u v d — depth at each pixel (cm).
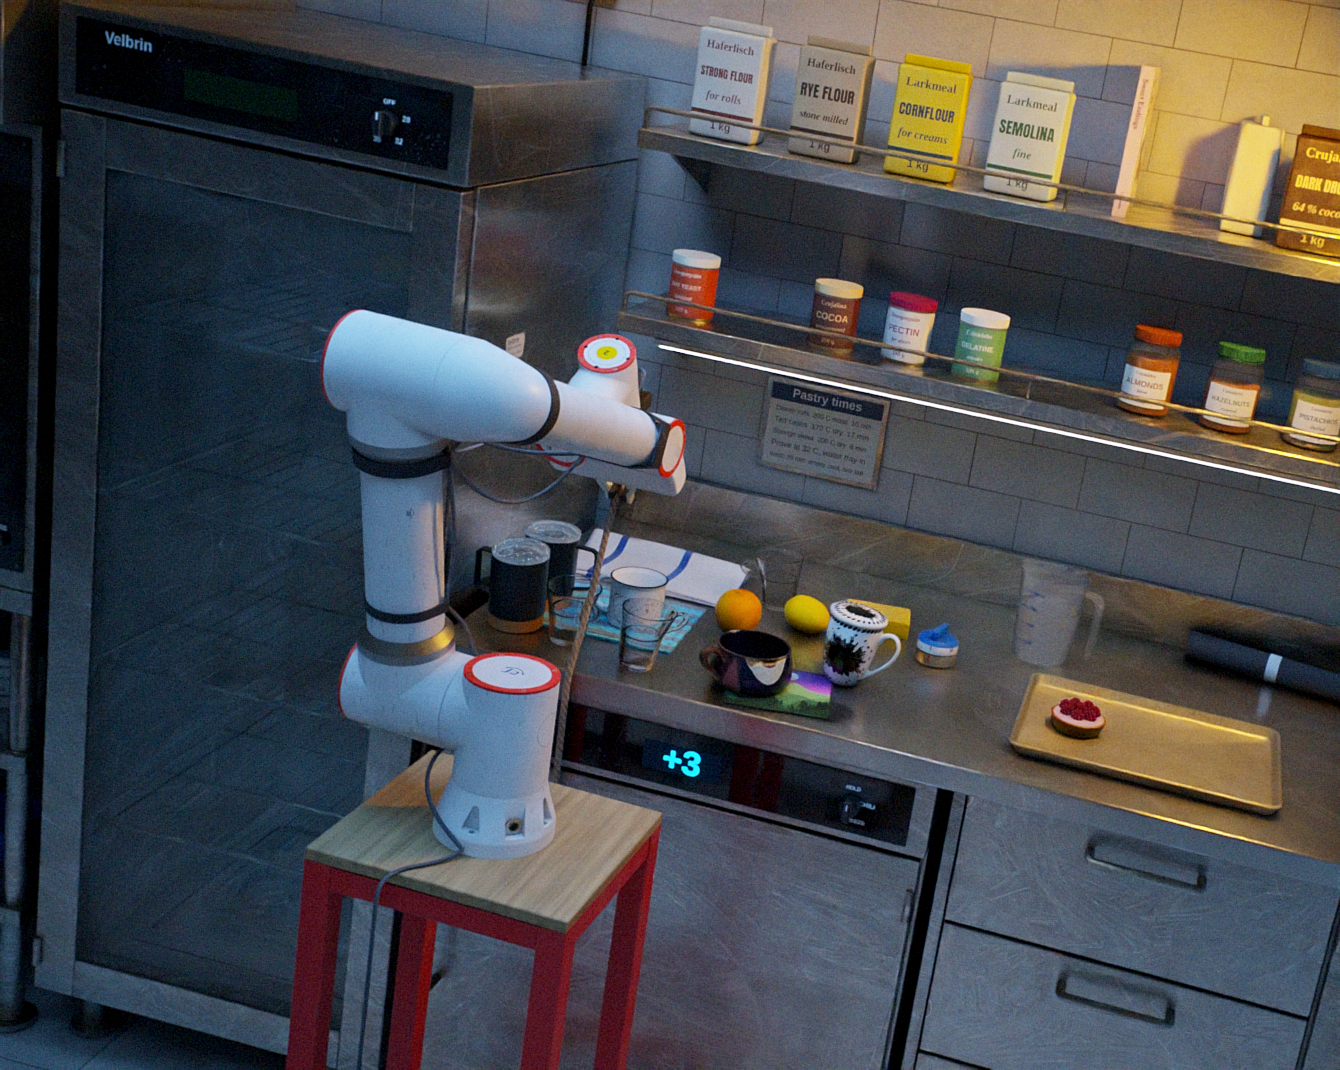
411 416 188.7
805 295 304.5
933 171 271.9
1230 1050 246.6
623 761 253.1
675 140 273.7
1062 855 244.6
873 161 287.5
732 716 246.9
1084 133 287.3
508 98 243.4
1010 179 264.7
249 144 244.4
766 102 279.1
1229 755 260.8
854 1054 256.9
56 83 251.0
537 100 253.3
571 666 249.8
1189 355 292.8
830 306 279.3
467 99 233.0
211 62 239.1
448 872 202.6
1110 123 286.0
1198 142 283.7
